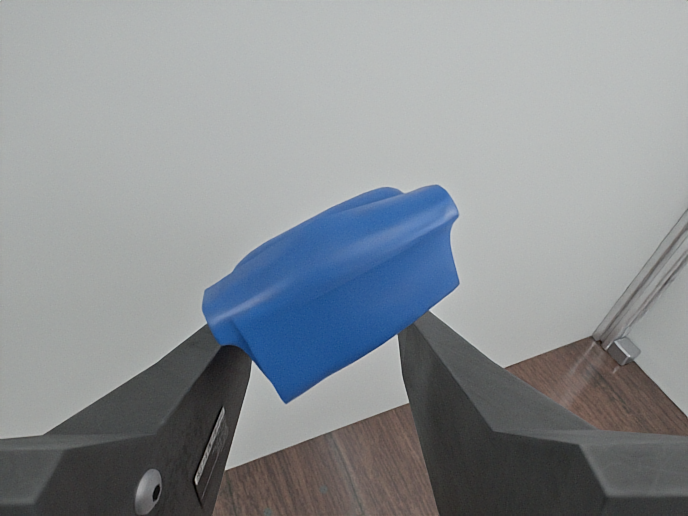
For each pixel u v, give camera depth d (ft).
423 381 0.337
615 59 0.758
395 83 0.626
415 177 0.762
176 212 0.629
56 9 0.430
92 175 0.549
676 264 1.303
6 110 0.469
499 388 0.272
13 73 0.451
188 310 0.765
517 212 0.944
